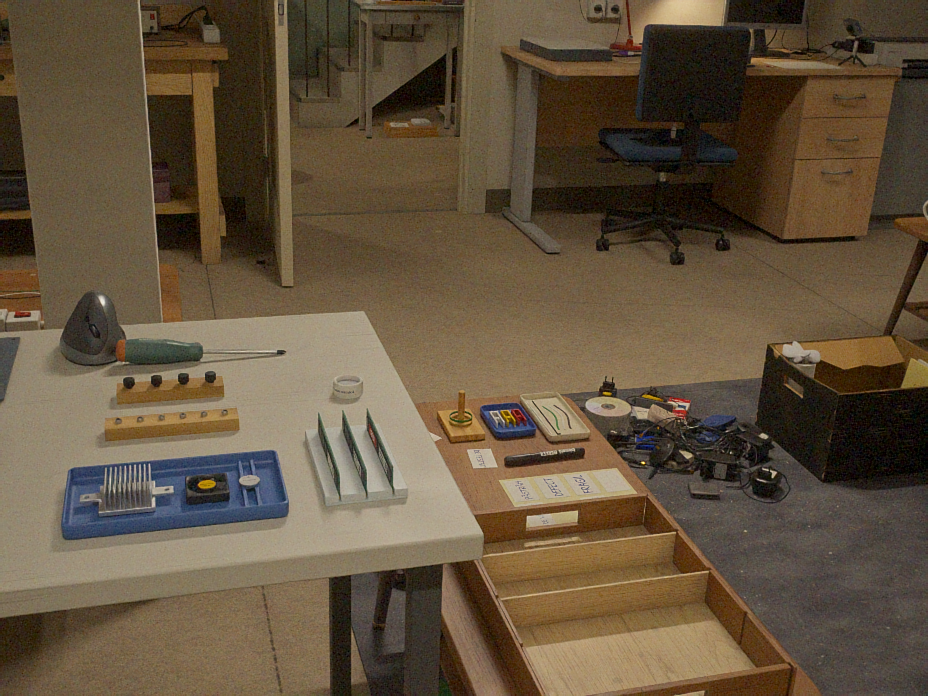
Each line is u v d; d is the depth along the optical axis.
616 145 4.297
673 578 1.378
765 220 4.699
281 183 3.706
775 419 2.832
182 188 4.324
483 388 3.115
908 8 5.096
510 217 4.761
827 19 5.006
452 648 1.318
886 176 4.750
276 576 0.948
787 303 3.906
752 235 4.730
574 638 1.327
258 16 4.334
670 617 1.374
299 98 6.518
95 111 1.783
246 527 0.986
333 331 1.445
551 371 3.248
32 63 1.730
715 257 4.403
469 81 4.663
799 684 1.270
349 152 6.002
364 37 6.390
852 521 2.487
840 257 4.469
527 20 4.634
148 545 0.952
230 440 1.143
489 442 1.817
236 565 0.933
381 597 2.012
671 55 3.990
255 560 0.938
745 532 2.425
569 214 4.945
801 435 2.718
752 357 3.412
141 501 0.992
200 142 3.896
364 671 1.946
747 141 4.799
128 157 1.824
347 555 0.959
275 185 4.211
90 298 1.324
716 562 2.307
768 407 2.859
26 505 1.007
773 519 2.482
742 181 4.863
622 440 2.782
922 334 3.661
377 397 1.256
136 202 1.855
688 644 1.324
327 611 2.107
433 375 3.188
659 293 3.957
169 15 4.221
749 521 2.470
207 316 3.569
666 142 4.310
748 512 2.507
